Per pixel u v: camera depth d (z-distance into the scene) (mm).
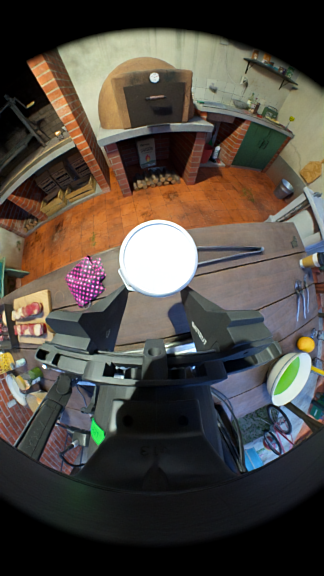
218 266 346
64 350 56
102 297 369
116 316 96
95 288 359
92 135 671
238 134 624
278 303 315
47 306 364
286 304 310
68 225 1289
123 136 500
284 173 828
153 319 348
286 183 872
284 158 666
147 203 1214
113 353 59
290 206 414
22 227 1237
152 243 87
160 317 347
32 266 1296
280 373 212
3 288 838
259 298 325
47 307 364
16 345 367
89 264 363
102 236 1218
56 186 1159
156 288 93
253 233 345
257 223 346
